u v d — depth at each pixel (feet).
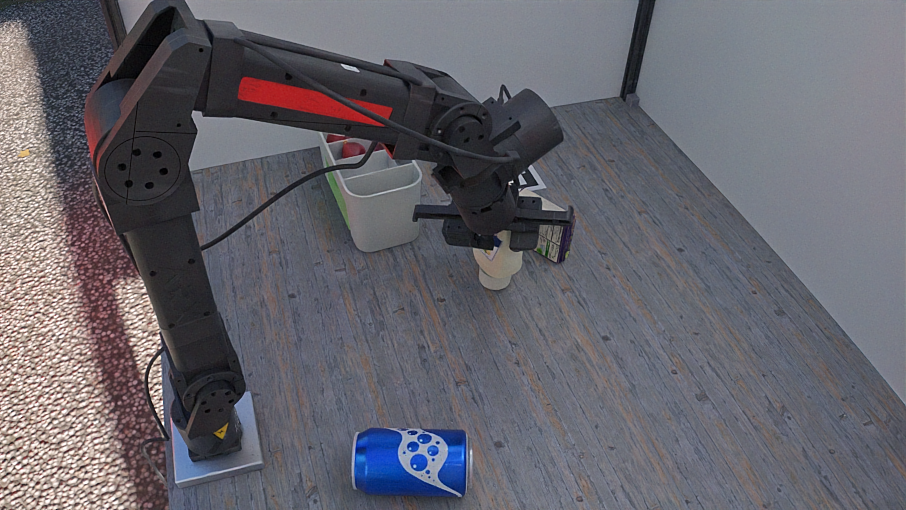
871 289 2.449
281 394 2.386
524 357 2.532
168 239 1.511
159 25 1.390
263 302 2.701
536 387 2.434
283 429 2.282
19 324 5.501
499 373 2.477
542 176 3.336
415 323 2.641
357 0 2.990
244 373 2.446
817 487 2.132
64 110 8.026
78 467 4.558
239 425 2.178
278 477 2.149
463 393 2.410
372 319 2.651
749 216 3.104
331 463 2.194
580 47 3.577
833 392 2.417
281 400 2.367
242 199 3.166
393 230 2.873
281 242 2.957
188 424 1.931
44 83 8.542
